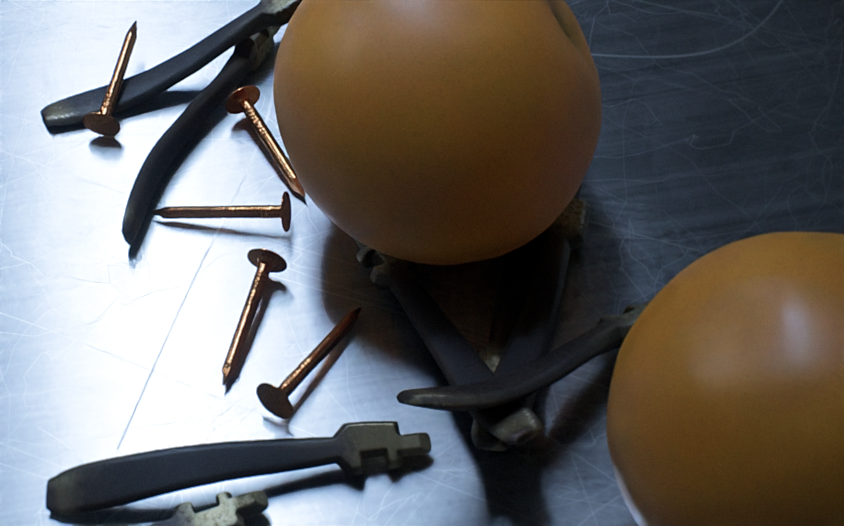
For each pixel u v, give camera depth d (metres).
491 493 0.358
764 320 0.297
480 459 0.364
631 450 0.308
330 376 0.381
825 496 0.286
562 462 0.361
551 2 0.375
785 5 0.445
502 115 0.351
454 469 0.362
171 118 0.437
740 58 0.434
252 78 0.444
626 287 0.390
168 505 0.363
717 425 0.293
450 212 0.357
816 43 0.435
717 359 0.297
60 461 0.372
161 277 0.403
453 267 0.398
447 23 0.353
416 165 0.352
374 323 0.389
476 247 0.368
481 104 0.350
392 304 0.392
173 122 0.424
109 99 0.433
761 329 0.296
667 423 0.300
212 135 0.432
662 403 0.302
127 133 0.435
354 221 0.368
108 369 0.387
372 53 0.354
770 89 0.426
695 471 0.295
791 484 0.287
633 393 0.310
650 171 0.412
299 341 0.388
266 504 0.355
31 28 0.463
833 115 0.419
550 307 0.378
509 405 0.350
